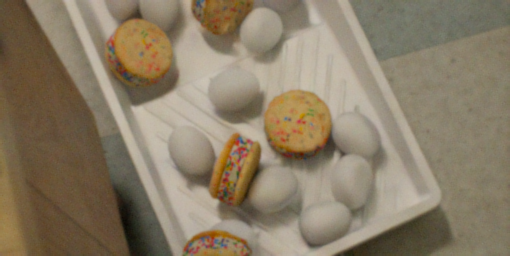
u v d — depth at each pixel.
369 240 1.198
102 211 0.914
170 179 1.186
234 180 1.116
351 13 1.182
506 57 1.241
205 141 1.158
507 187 1.211
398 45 1.242
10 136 0.389
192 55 1.235
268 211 1.145
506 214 1.205
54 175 0.655
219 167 1.116
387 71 1.236
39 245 0.388
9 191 0.362
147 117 1.207
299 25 1.243
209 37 1.240
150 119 1.206
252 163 1.121
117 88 1.186
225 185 1.119
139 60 1.177
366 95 1.204
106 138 1.218
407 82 1.234
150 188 1.142
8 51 0.600
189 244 1.093
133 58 1.174
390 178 1.179
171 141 1.159
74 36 1.240
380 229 1.136
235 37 1.240
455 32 1.246
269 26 1.195
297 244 1.162
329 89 1.209
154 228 1.198
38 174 0.587
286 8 1.212
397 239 1.199
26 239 0.363
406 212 1.140
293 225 1.167
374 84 1.175
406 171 1.179
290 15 1.246
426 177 1.147
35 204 0.547
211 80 1.186
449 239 1.199
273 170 1.146
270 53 1.222
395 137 1.175
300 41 1.224
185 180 1.185
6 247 0.357
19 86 0.607
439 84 1.234
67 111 0.845
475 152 1.219
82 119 0.963
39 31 0.797
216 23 1.198
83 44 1.172
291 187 1.143
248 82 1.170
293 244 1.162
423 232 1.200
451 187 1.211
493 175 1.214
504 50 1.242
